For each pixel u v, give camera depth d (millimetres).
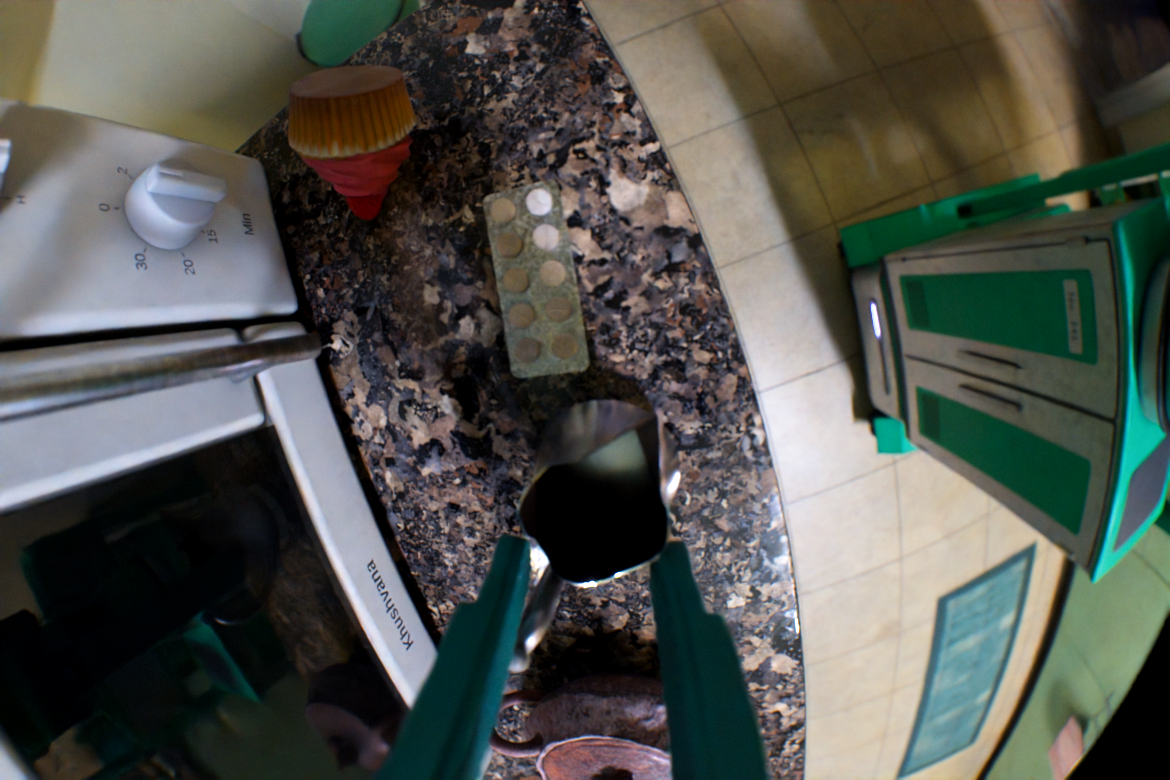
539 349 203
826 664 831
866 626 790
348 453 230
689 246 176
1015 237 268
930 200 711
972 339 378
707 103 907
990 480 339
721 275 934
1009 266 284
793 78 818
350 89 163
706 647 83
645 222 183
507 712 229
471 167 211
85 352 117
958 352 416
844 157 794
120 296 136
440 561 235
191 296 169
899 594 755
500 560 132
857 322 775
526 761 227
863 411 815
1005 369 306
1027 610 513
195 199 162
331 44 770
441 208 218
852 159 786
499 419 215
